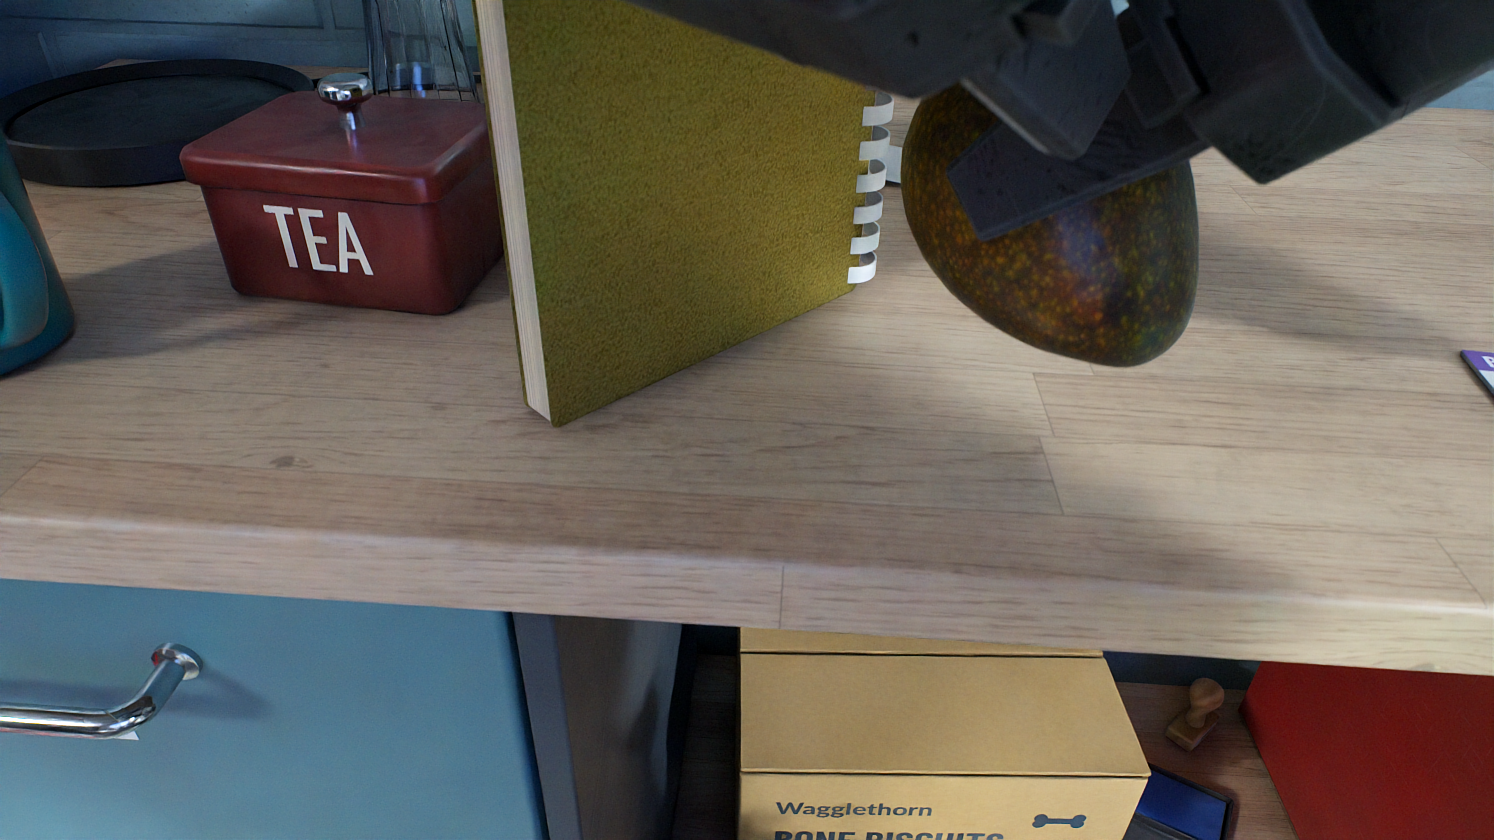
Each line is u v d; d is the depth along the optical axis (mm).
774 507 312
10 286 326
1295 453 341
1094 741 716
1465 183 564
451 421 349
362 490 316
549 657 367
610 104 302
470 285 425
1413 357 398
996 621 297
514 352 389
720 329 386
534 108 284
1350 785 795
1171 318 240
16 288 327
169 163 525
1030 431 350
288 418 349
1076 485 324
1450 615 283
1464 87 686
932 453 338
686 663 925
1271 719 922
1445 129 647
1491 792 643
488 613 352
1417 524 311
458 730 393
